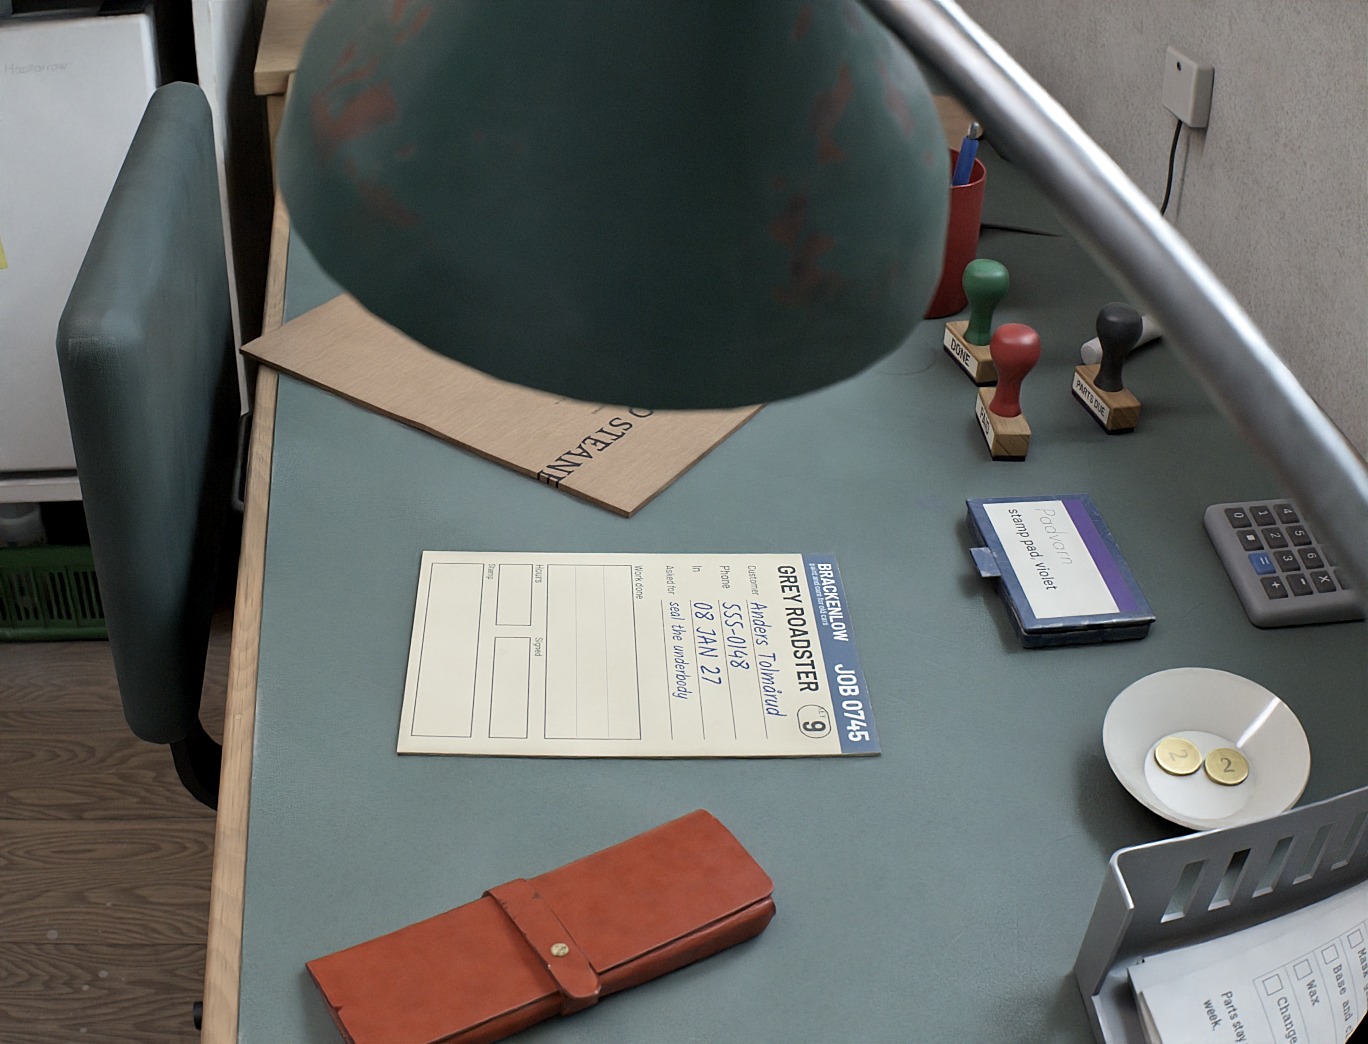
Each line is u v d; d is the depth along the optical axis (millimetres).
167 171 873
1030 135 185
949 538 751
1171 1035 439
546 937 518
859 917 537
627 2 241
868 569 733
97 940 1438
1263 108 903
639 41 241
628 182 244
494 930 530
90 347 706
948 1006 492
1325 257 838
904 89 266
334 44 280
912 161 264
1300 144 858
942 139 282
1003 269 868
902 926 531
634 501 789
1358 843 481
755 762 619
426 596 730
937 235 272
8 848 1552
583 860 560
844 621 695
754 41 242
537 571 744
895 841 571
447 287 256
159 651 797
